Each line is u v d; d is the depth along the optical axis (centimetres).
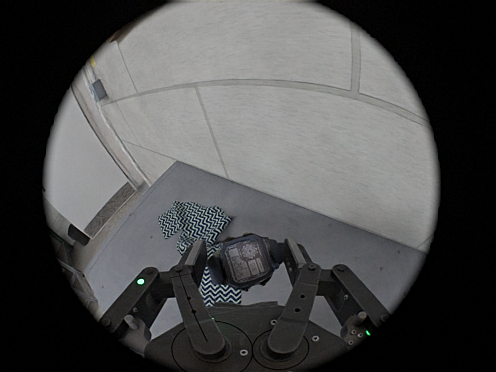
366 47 8.8
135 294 6.7
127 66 28.0
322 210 29.8
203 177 42.8
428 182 12.4
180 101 29.0
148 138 51.2
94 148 125.0
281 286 23.7
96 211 145.4
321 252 25.8
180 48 19.3
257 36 13.9
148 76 27.7
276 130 23.0
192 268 10.2
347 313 6.3
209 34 15.8
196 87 24.4
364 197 21.7
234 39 15.3
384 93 11.0
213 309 6.7
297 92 17.1
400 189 16.5
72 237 126.1
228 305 7.1
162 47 20.3
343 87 13.5
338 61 11.7
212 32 15.5
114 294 25.3
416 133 10.8
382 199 19.6
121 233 36.0
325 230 28.1
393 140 13.5
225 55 17.7
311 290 6.9
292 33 11.9
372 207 21.8
